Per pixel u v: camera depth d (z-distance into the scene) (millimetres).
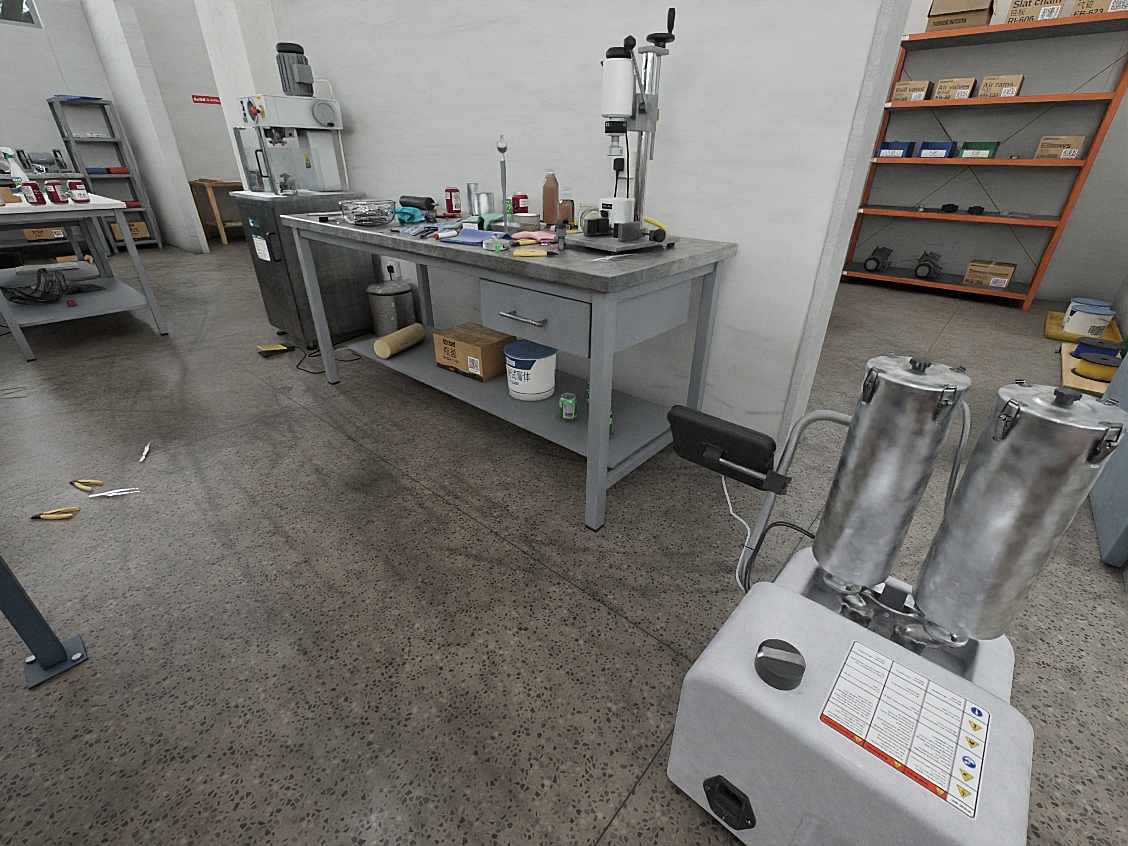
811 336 1633
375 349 2380
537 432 1787
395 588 1367
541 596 1349
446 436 2104
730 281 1751
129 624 1254
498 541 1538
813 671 760
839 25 1321
